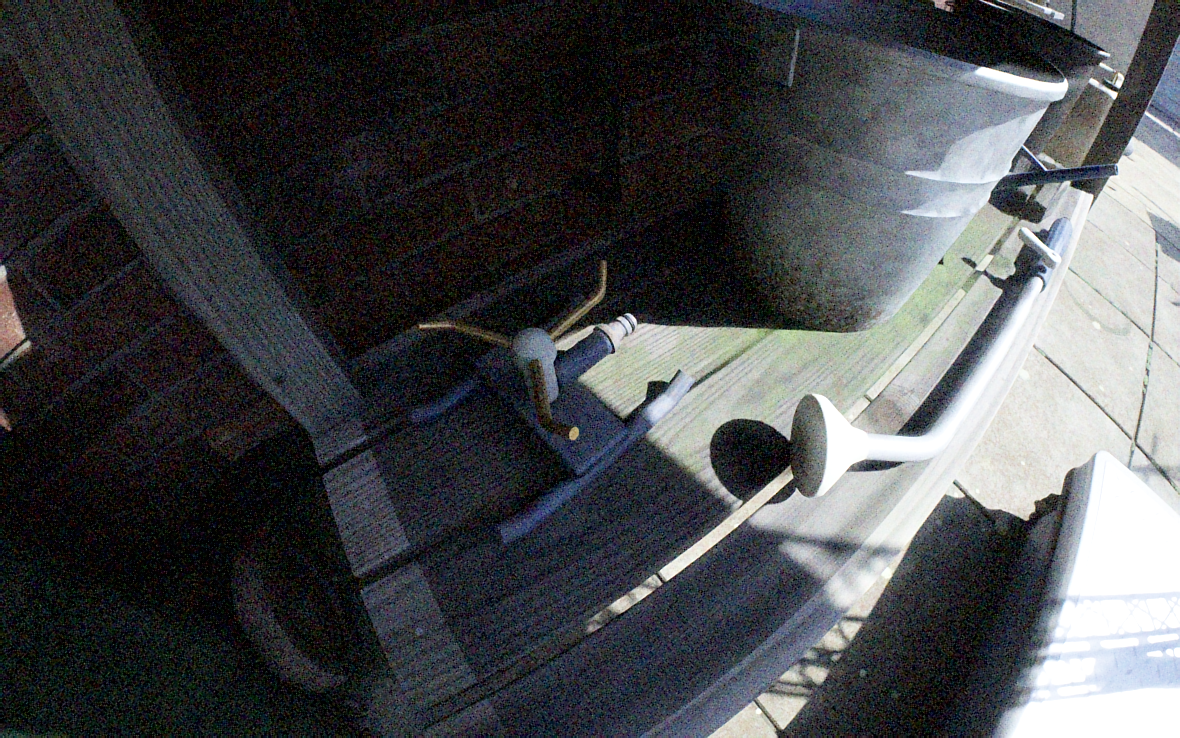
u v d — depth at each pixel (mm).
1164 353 568
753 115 271
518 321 416
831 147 237
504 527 272
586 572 273
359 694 451
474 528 298
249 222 253
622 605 510
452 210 492
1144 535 262
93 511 415
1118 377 567
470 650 246
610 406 350
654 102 544
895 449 258
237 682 290
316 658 374
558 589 267
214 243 221
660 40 482
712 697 214
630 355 379
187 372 412
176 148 176
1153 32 263
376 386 385
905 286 311
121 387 366
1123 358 590
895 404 318
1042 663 236
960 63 153
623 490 306
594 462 296
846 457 246
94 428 364
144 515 476
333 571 559
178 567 560
